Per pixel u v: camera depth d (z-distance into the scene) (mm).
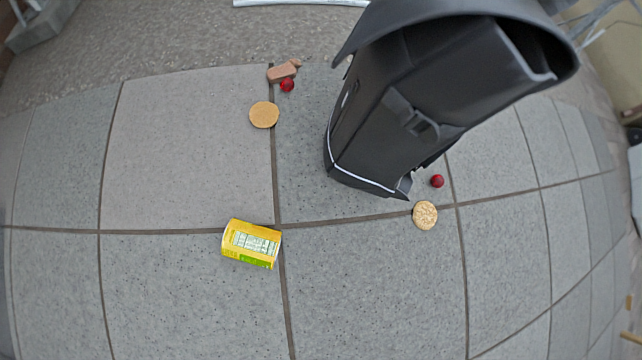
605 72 1143
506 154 615
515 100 137
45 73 471
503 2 97
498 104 139
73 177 419
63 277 349
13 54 453
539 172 627
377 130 264
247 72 560
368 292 455
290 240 465
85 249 384
